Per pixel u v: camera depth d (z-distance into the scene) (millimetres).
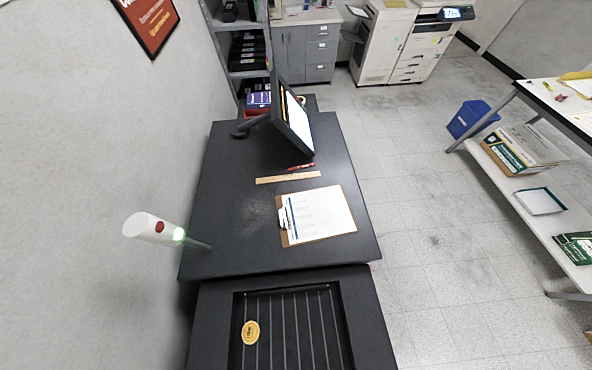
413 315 1368
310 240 691
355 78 2922
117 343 494
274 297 714
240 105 1525
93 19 510
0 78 332
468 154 2168
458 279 1485
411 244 1640
